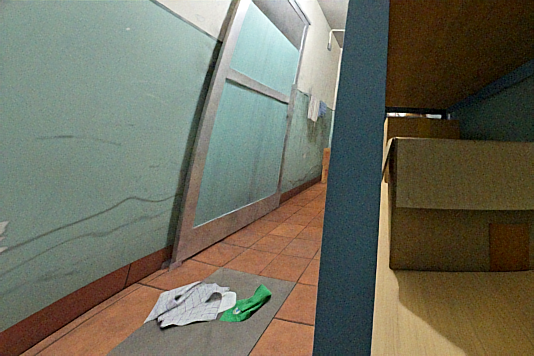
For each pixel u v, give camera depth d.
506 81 0.564
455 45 0.423
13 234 0.423
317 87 2.739
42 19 0.440
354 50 0.153
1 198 0.407
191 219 0.865
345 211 0.121
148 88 0.717
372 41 0.154
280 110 1.740
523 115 0.511
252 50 1.332
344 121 0.137
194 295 0.622
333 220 0.119
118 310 0.537
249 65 1.310
